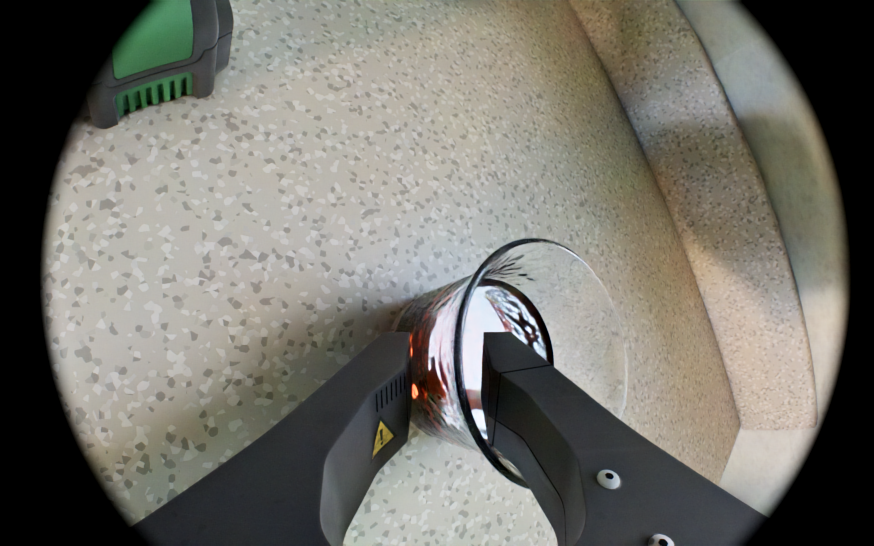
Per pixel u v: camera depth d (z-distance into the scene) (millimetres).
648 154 346
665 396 274
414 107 192
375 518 134
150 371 105
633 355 258
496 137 224
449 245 184
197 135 128
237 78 141
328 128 160
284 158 146
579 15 341
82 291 98
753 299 315
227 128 135
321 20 171
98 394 94
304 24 164
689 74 291
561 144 265
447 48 219
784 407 316
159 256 113
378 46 188
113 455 93
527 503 176
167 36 92
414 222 175
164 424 104
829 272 267
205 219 124
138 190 113
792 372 303
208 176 128
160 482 99
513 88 248
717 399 334
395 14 200
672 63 298
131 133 114
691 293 343
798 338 291
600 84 333
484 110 224
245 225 132
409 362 105
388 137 178
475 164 208
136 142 115
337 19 176
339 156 160
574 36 329
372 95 178
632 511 51
